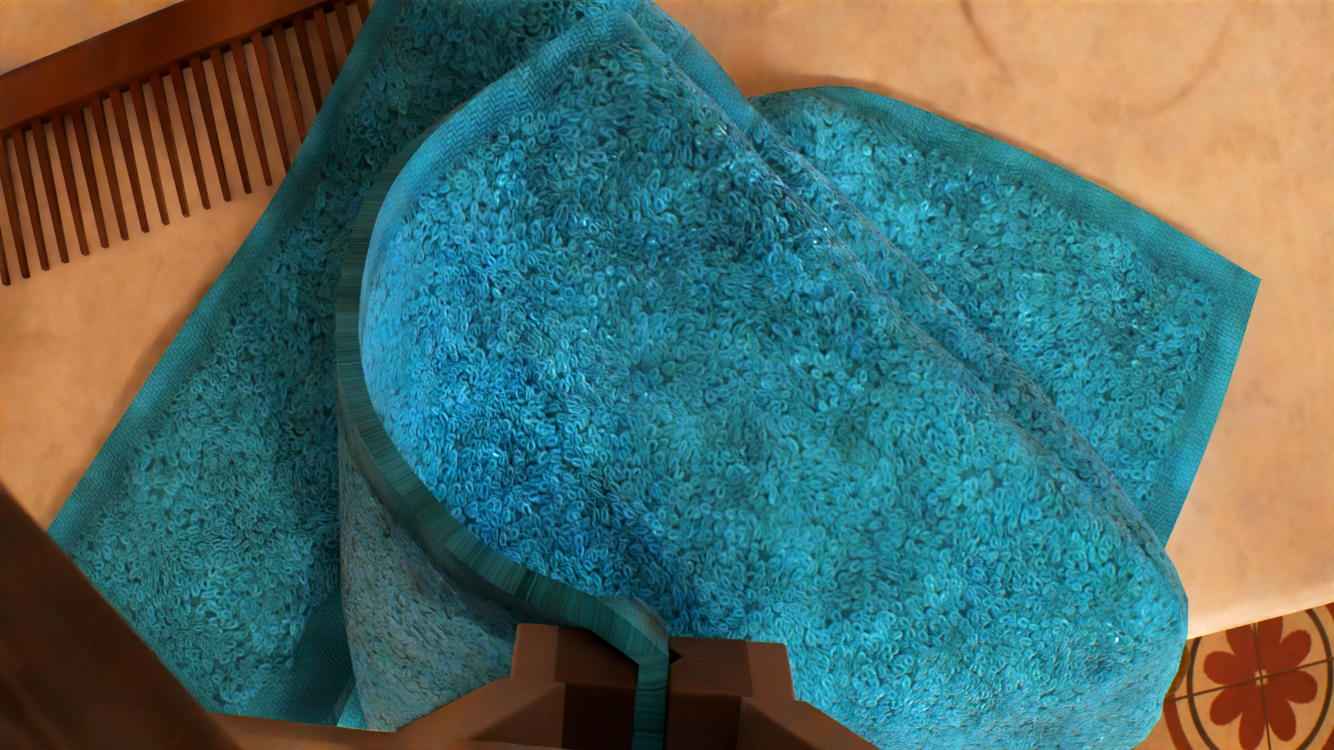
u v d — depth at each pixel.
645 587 0.306
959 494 0.290
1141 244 0.324
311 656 0.337
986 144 0.332
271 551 0.341
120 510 0.347
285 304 0.346
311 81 0.356
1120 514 0.299
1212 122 0.330
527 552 0.307
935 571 0.292
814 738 0.183
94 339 0.357
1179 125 0.331
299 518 0.342
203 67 0.362
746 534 0.301
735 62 0.346
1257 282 0.320
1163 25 0.334
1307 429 0.317
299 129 0.355
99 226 0.358
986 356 0.312
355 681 0.311
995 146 0.331
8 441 0.357
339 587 0.338
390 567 0.251
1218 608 0.315
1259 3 0.332
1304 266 0.322
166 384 0.349
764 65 0.345
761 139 0.319
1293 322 0.321
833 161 0.331
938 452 0.291
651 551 0.306
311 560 0.340
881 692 0.301
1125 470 0.319
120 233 0.357
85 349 0.357
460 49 0.325
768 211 0.298
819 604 0.298
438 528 0.230
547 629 0.209
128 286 0.358
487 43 0.324
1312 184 0.324
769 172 0.301
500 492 0.307
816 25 0.345
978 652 0.295
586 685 0.196
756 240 0.298
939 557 0.291
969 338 0.313
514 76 0.303
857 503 0.294
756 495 0.301
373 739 0.163
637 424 0.307
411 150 0.298
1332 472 0.315
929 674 0.298
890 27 0.343
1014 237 0.328
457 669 0.255
